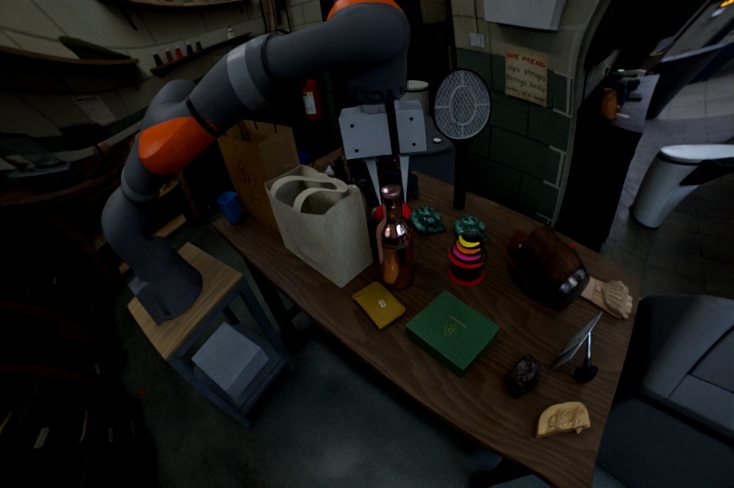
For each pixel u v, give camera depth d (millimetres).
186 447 1111
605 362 536
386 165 1030
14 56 1432
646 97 1604
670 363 536
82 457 830
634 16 1017
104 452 882
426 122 1579
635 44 1042
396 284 753
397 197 622
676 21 982
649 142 3056
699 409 520
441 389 583
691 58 3290
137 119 1941
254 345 1282
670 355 538
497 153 1729
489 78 1456
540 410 506
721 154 1453
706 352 517
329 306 761
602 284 683
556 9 883
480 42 1316
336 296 781
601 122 1266
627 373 652
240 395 1210
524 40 1135
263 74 400
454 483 973
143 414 1222
